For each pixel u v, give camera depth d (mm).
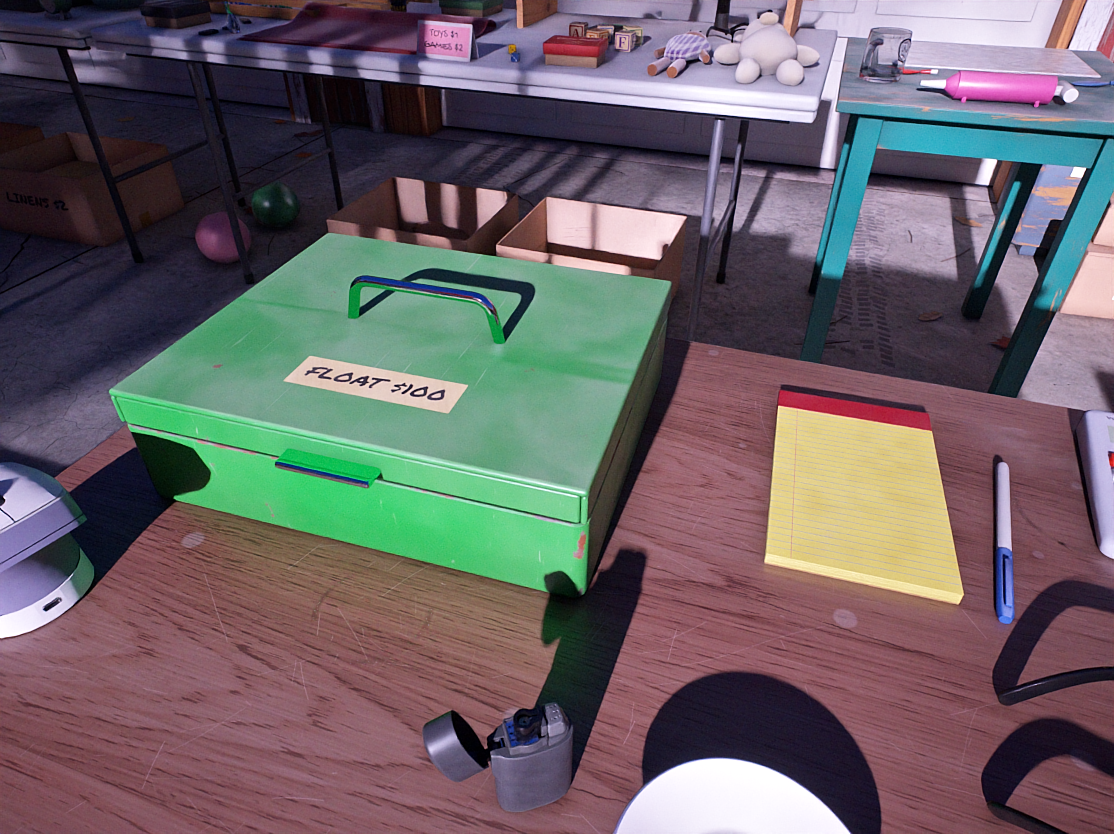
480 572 441
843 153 2106
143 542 466
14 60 4461
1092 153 1466
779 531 465
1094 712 379
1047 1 2736
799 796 320
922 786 347
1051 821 336
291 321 514
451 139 3638
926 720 374
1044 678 371
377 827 330
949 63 1746
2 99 4118
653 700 381
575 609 426
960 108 1446
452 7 2146
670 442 550
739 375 622
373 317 520
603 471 413
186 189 3058
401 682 388
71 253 2558
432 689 385
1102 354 2082
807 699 382
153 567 450
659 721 372
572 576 418
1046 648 409
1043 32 2789
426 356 480
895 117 1541
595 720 372
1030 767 355
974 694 386
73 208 2540
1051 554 464
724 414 578
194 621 418
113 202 2384
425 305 534
